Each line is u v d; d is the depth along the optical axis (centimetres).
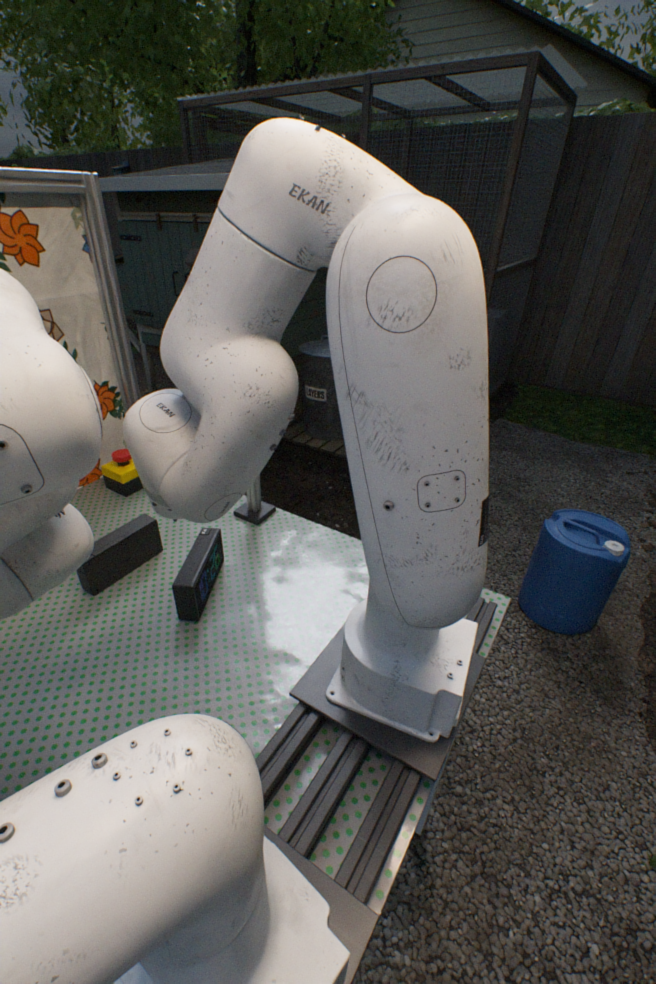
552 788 122.8
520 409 348.9
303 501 241.5
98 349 91.4
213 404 32.9
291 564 77.6
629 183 304.3
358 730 49.3
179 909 17.2
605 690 147.9
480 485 25.9
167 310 279.3
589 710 141.9
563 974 92.4
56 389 20.2
